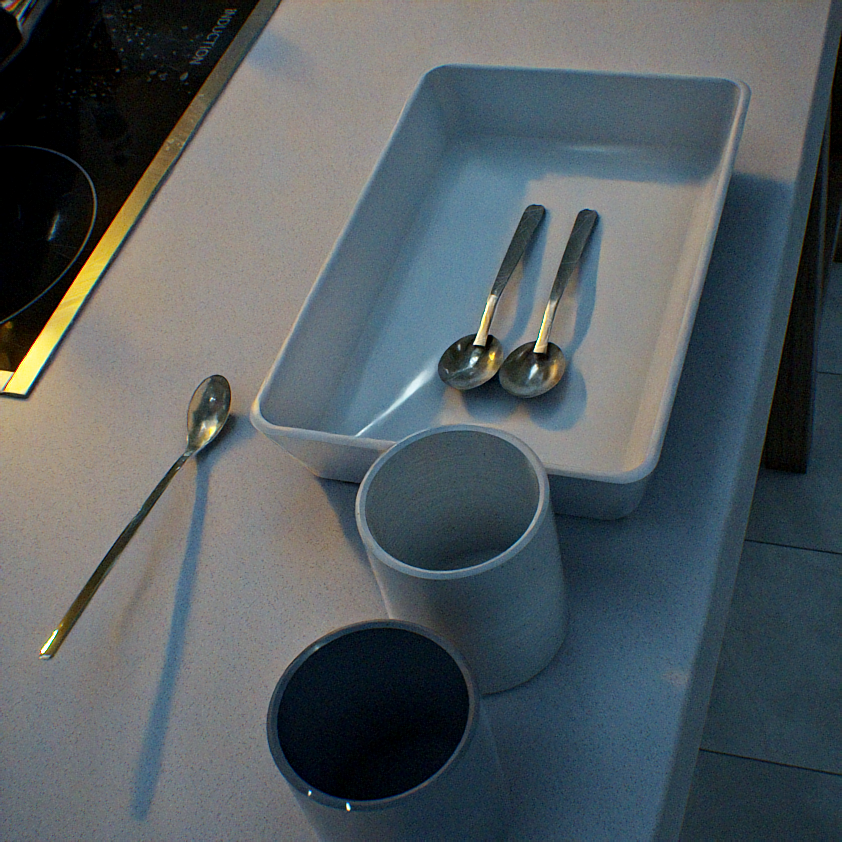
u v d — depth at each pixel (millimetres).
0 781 620
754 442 711
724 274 750
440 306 763
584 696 598
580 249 764
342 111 909
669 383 633
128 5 1046
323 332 719
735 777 1524
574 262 756
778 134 819
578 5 944
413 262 790
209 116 932
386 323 761
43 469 743
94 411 765
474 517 631
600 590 632
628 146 818
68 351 802
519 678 600
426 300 768
